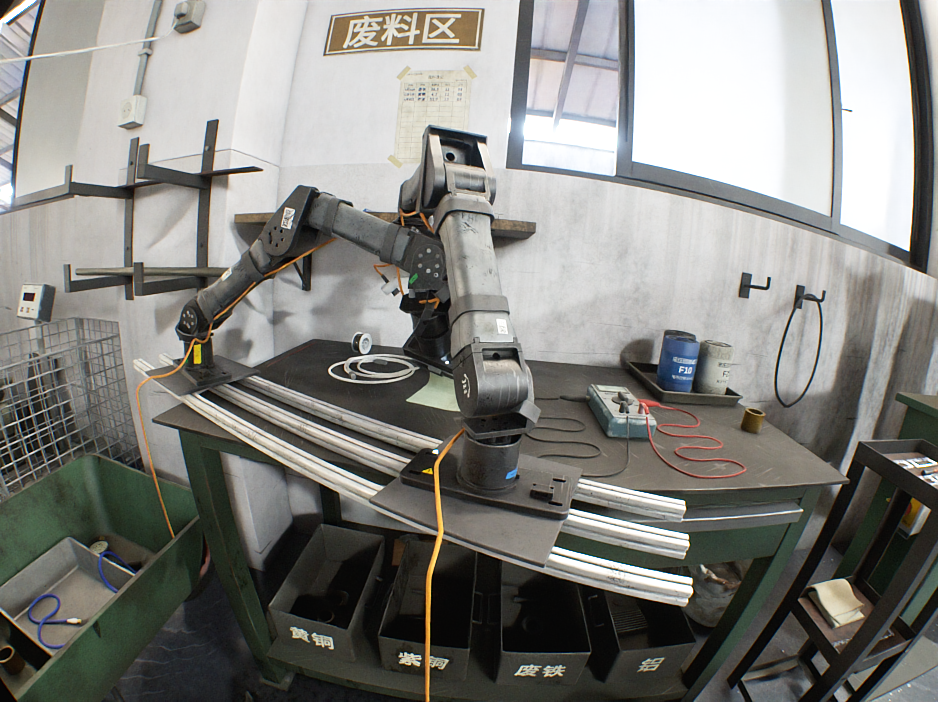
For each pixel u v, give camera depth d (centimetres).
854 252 97.0
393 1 88.2
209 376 60.5
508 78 93.6
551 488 38.7
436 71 93.8
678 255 102.7
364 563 101.9
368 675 67.1
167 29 68.3
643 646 77.6
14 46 120.7
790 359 107.5
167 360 70.6
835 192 104.1
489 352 39.4
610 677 67.0
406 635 80.1
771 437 63.3
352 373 79.2
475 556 98.6
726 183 108.0
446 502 37.6
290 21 83.3
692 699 64.2
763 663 72.4
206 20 68.3
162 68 71.5
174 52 70.4
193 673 63.7
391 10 88.7
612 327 108.5
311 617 80.0
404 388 77.5
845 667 41.0
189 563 64.7
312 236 58.6
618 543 35.3
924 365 103.7
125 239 83.1
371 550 100.4
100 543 66.4
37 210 106.5
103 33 87.1
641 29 98.0
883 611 38.3
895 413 109.5
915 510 57.1
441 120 97.3
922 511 55.1
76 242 109.6
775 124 101.7
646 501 40.3
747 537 51.3
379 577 93.2
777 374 102.4
